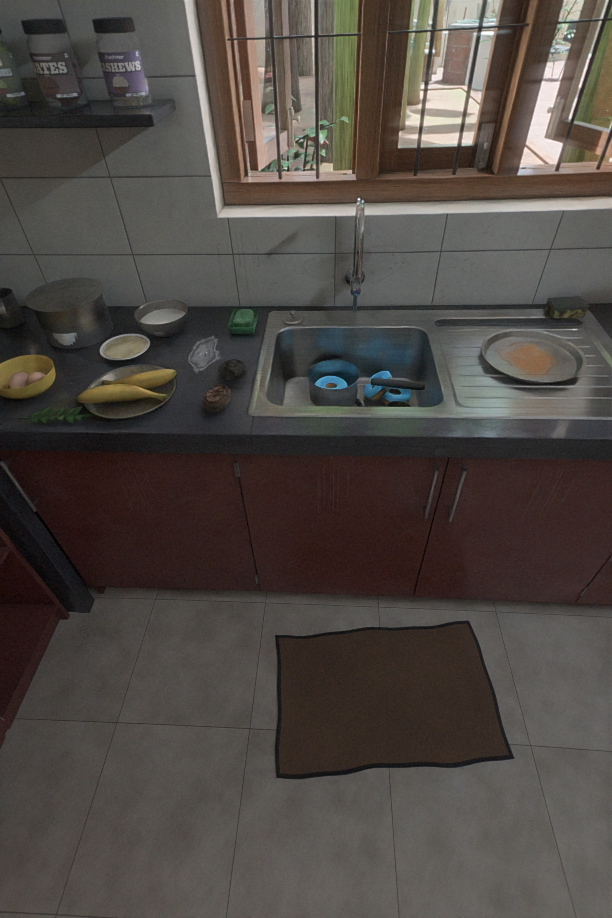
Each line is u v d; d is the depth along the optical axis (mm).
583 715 1396
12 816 1273
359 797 1271
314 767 1317
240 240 1357
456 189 1324
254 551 1444
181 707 1444
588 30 1342
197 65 1117
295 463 1162
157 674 1516
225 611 1661
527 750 1337
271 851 1200
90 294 1306
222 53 1152
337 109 3129
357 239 1144
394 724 1387
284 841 1213
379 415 1085
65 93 1049
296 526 1343
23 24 985
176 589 1729
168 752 1361
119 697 1471
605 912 1112
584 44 1362
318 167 1322
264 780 1305
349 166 3328
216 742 1374
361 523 1316
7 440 1118
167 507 1314
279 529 1357
